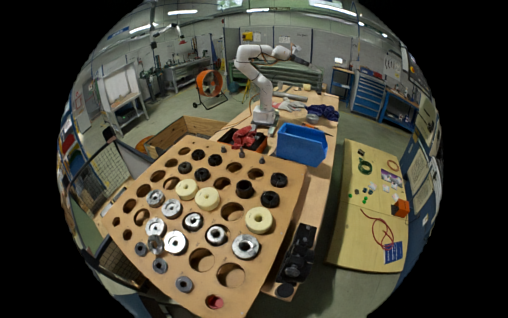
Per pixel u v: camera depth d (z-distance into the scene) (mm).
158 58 3793
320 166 822
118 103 2572
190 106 3751
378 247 1051
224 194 629
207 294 352
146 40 5623
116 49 4252
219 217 553
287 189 637
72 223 1023
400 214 1192
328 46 3107
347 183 1665
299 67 2435
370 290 817
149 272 379
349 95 3338
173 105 3933
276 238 489
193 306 315
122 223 506
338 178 1898
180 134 2329
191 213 571
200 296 345
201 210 575
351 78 3302
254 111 1068
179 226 522
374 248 1056
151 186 660
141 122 3355
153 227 498
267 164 747
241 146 834
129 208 620
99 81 1985
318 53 3366
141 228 502
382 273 911
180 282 364
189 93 4595
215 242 475
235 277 436
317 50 3323
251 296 352
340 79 3529
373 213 1336
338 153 2260
